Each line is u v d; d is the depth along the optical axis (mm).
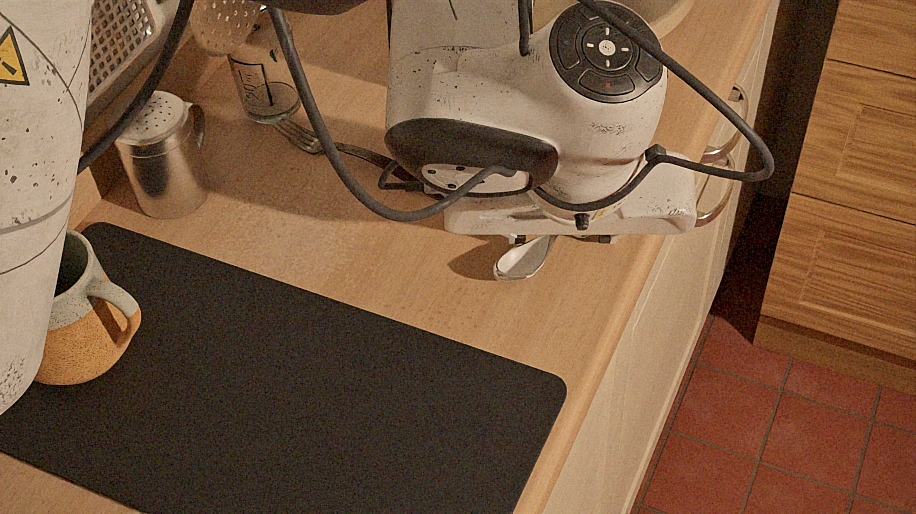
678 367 1737
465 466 838
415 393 882
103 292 838
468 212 879
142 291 963
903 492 1817
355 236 999
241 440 862
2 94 312
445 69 704
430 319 934
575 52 669
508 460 840
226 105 1121
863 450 1872
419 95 705
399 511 817
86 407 888
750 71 1425
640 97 674
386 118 733
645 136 717
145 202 1010
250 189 1043
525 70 680
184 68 1103
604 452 1231
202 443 862
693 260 1504
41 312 372
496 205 866
